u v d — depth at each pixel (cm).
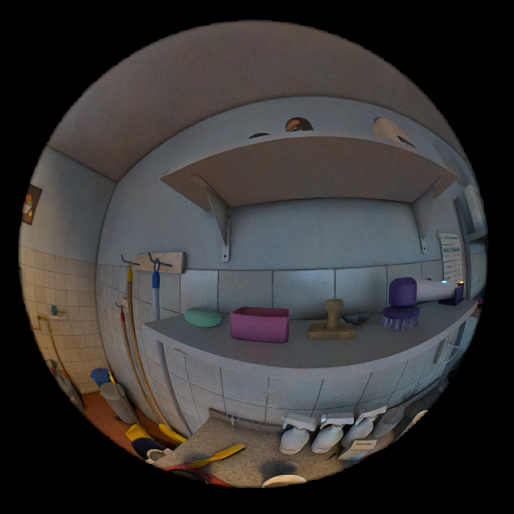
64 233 45.8
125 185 83.8
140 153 76.5
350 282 28.4
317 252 32.4
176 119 56.7
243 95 46.8
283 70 27.6
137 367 47.1
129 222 64.1
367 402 17.1
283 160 21.8
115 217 77.7
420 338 7.5
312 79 29.9
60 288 38.0
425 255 20.9
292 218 35.5
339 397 21.7
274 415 25.6
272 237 36.3
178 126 63.2
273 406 26.7
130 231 61.5
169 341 17.0
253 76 33.2
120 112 29.5
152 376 42.5
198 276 40.8
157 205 55.3
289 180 27.5
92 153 46.0
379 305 24.8
